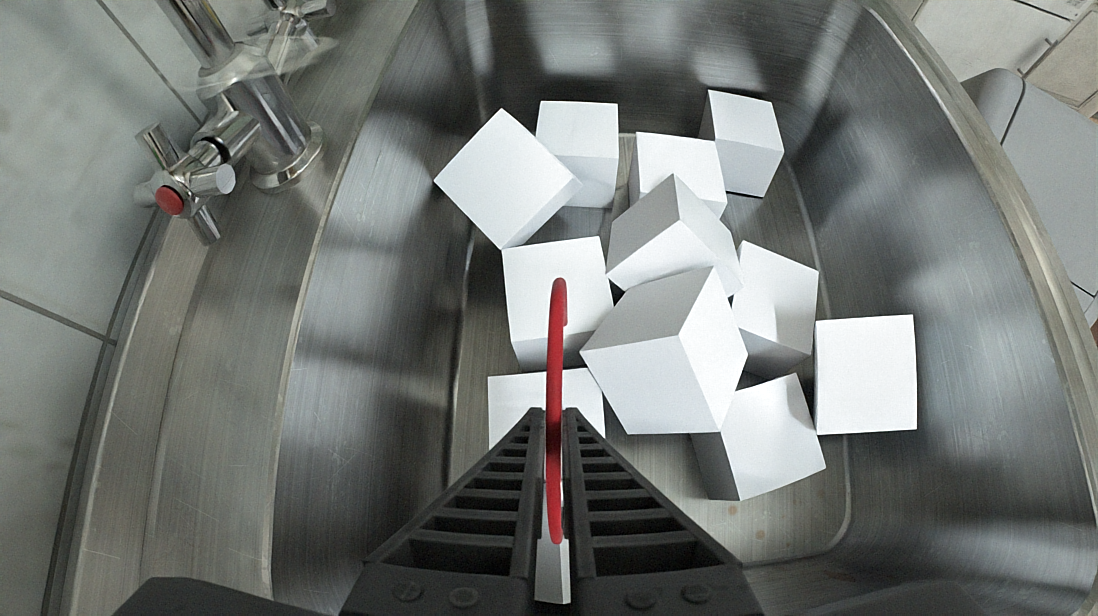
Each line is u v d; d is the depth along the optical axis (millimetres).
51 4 100
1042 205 331
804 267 384
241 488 161
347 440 236
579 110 478
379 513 266
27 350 110
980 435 219
